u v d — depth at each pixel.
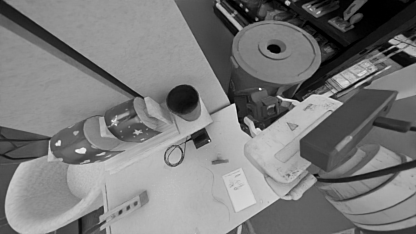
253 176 0.489
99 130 0.199
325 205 1.140
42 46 0.124
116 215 0.422
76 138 0.171
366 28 0.907
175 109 0.265
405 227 0.091
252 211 0.445
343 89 1.160
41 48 0.122
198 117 0.295
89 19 0.120
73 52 0.163
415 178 0.096
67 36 0.123
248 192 0.468
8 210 0.654
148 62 0.195
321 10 0.988
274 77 0.737
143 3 0.129
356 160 0.126
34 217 0.655
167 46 0.186
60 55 0.139
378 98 0.115
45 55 0.128
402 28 0.858
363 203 0.107
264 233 1.088
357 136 0.103
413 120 1.393
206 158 0.525
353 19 0.902
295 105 0.215
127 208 0.433
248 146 0.176
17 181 0.723
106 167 0.255
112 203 0.480
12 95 0.145
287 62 0.782
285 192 0.141
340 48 1.083
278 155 0.160
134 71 0.197
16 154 1.508
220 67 1.861
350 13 0.914
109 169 0.255
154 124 0.225
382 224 0.100
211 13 2.412
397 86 1.276
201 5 2.541
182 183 0.493
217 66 1.873
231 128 0.571
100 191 0.680
